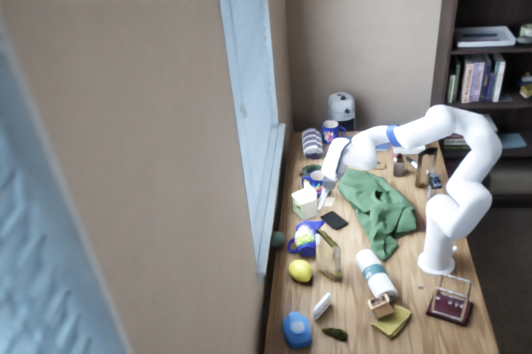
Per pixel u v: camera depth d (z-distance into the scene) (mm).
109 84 653
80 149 578
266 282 2085
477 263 3008
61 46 539
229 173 1382
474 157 1723
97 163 618
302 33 3091
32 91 487
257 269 1818
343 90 3290
